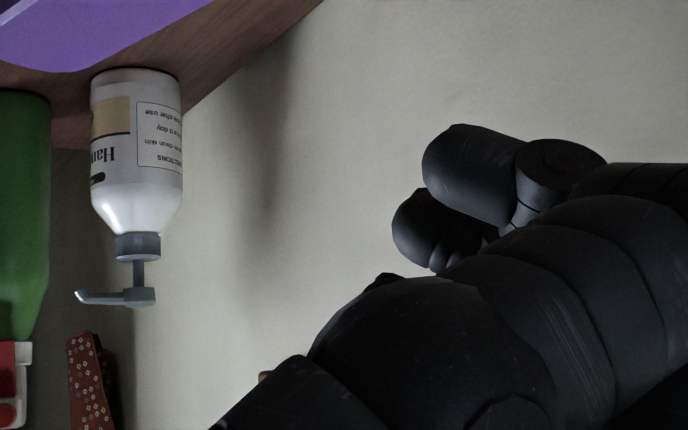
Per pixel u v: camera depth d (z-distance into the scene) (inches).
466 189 5.60
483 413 2.55
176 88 20.97
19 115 21.00
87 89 21.59
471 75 13.70
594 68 11.39
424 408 2.55
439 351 2.64
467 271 3.21
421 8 15.05
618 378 2.97
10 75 20.22
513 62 12.82
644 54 10.67
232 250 21.99
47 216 21.45
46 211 21.40
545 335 2.82
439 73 14.47
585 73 11.52
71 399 28.44
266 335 19.91
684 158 10.06
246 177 21.46
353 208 16.73
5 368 19.65
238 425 2.70
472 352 2.64
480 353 2.65
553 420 2.72
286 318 19.04
